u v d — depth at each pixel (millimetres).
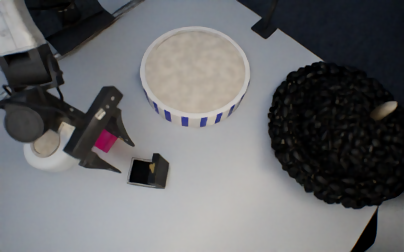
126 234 508
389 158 416
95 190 542
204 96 570
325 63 573
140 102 630
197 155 579
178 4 769
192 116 550
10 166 556
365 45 1842
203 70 598
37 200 529
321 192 469
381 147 423
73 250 492
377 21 1953
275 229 518
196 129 605
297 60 694
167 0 775
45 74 377
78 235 504
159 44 623
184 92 573
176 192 545
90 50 692
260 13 1935
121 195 539
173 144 588
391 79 1723
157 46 620
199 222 521
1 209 518
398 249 434
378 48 1836
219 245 504
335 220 526
